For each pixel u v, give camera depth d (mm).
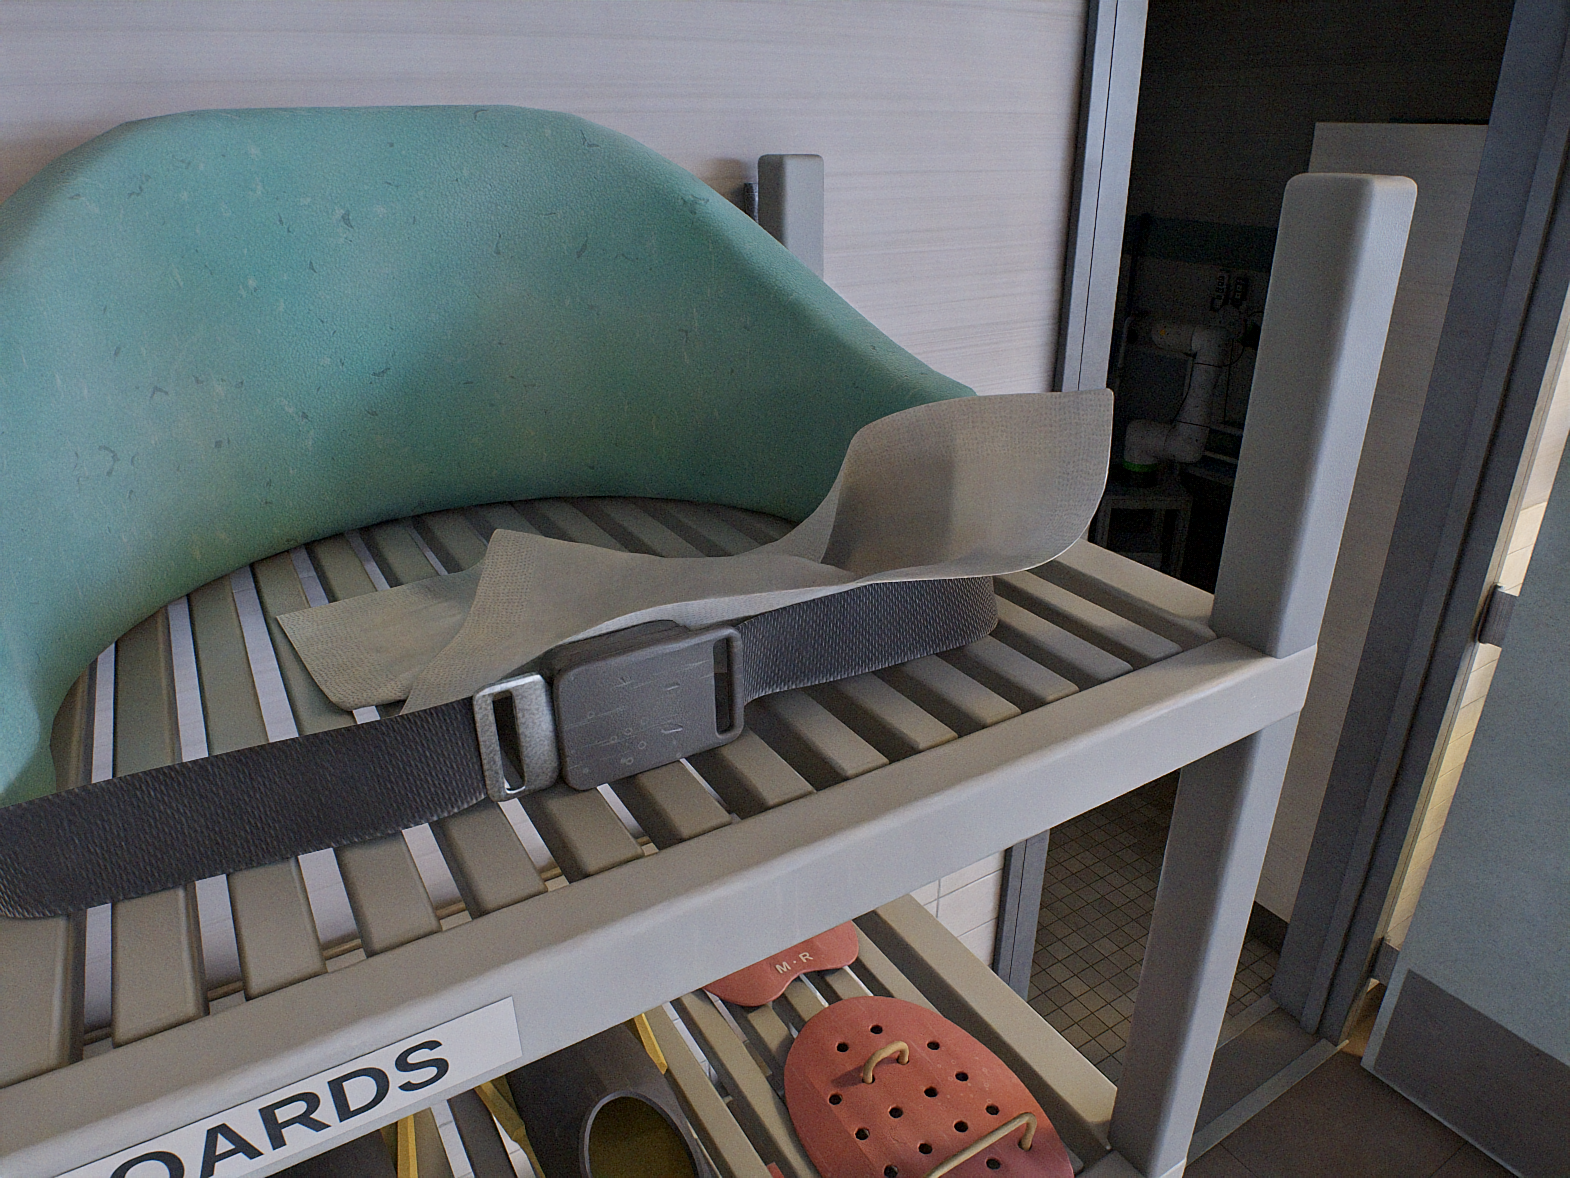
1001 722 398
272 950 287
